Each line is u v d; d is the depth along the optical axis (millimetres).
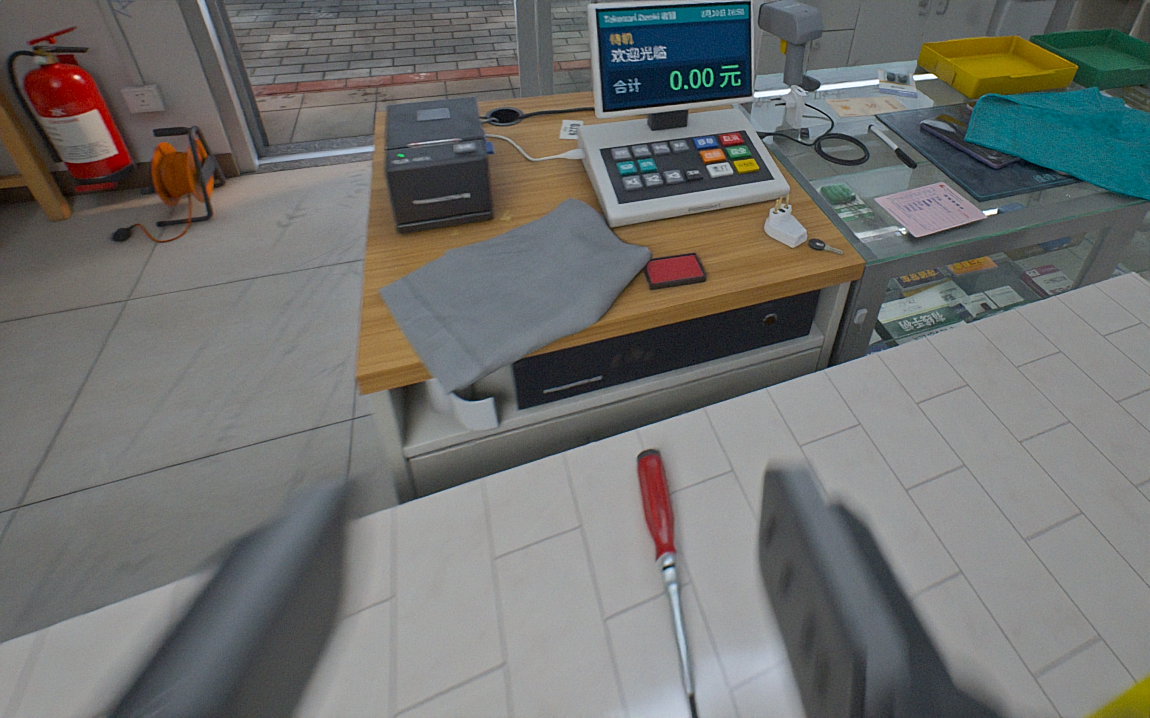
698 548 552
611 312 722
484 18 3870
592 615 504
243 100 2349
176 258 1987
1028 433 677
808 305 867
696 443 636
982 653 505
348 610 96
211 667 66
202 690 64
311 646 83
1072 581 556
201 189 2108
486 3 4090
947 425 677
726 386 884
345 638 482
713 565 541
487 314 692
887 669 71
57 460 1449
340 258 2039
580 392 789
